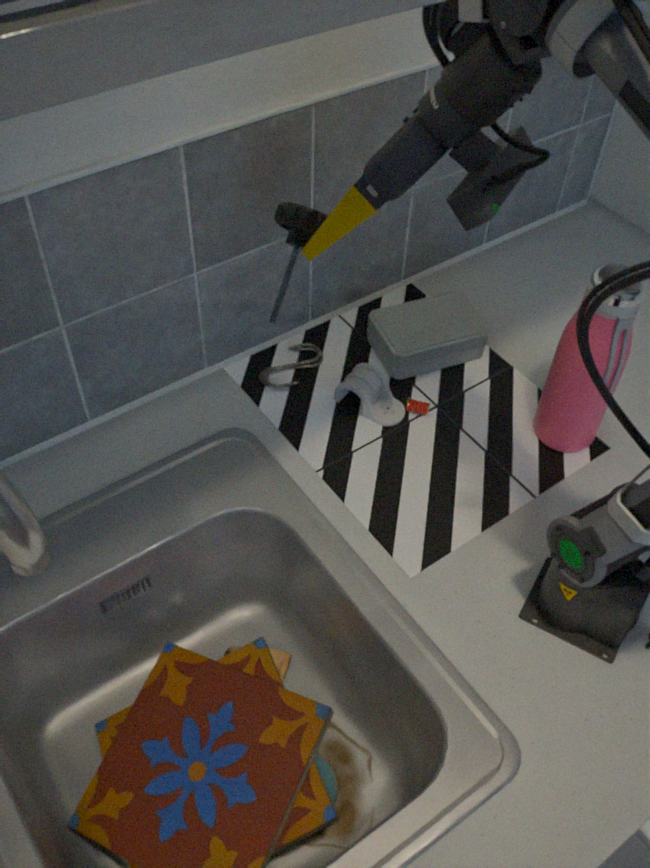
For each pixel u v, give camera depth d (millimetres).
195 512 830
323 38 769
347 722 862
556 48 496
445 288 1085
